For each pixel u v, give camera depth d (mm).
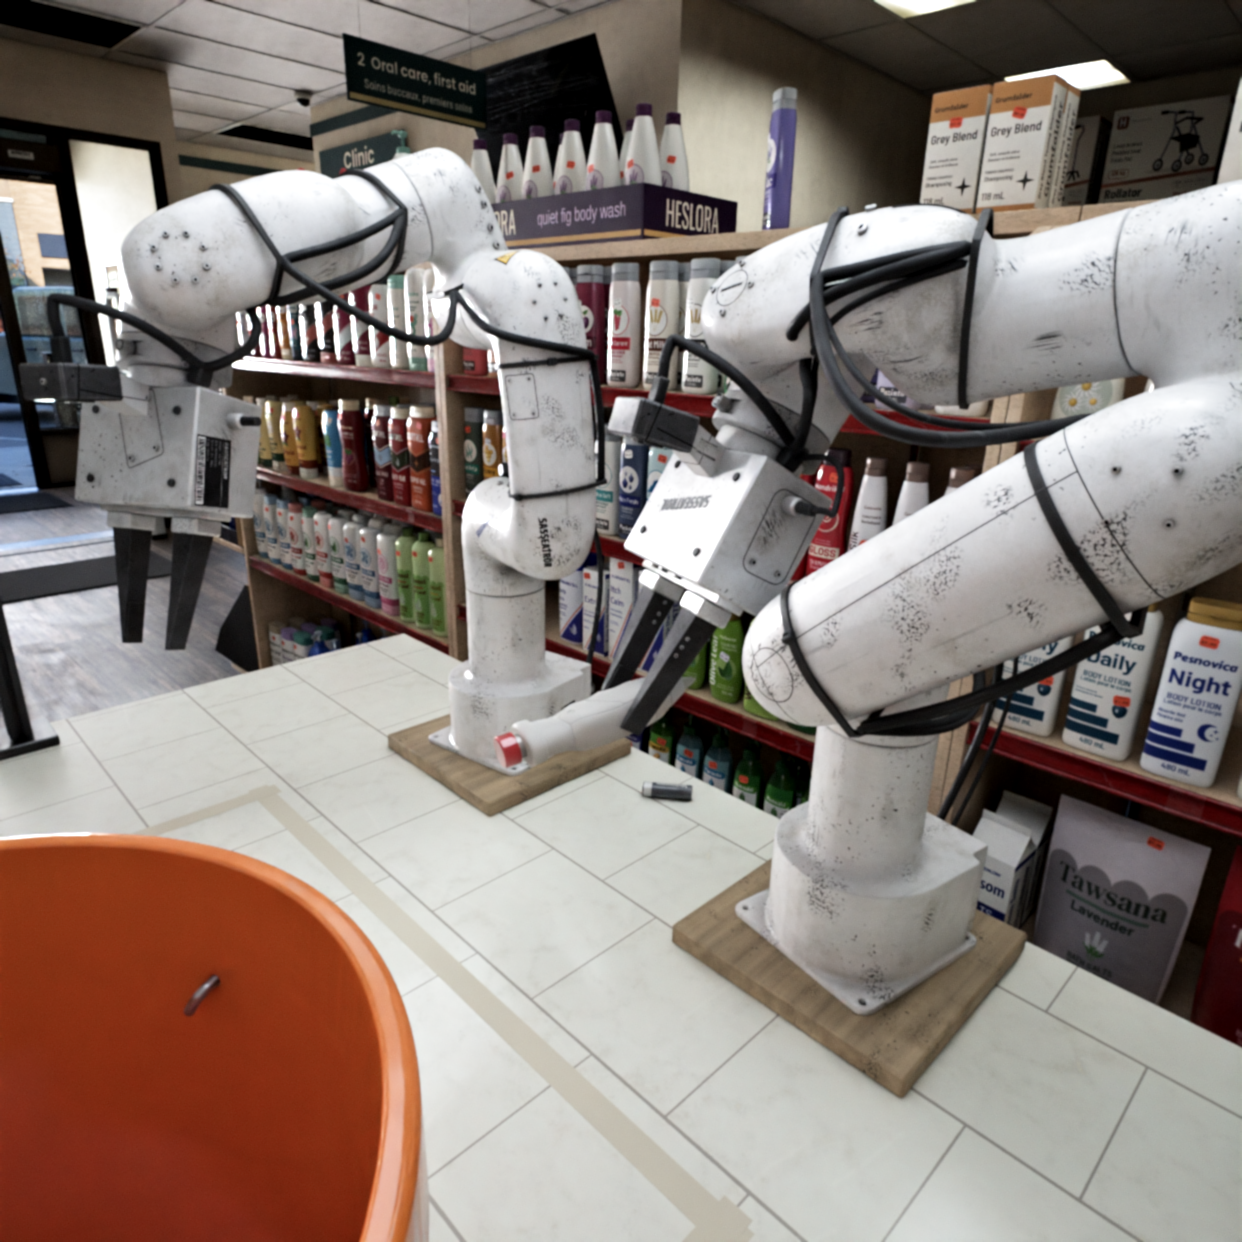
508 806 798
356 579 2403
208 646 3694
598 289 1520
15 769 849
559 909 663
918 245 408
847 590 408
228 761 875
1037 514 335
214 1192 293
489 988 581
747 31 4015
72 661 3495
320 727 955
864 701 423
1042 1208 441
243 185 570
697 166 3995
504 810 798
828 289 418
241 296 576
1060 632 350
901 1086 500
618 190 1586
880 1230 429
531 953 615
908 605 382
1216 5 3805
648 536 570
